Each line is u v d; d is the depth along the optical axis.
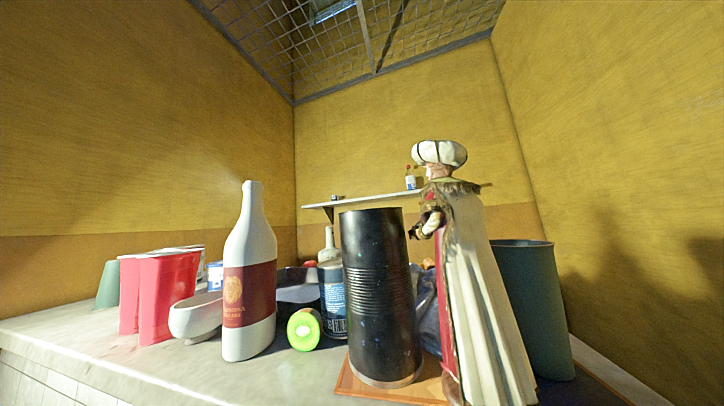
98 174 0.662
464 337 0.147
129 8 0.808
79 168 0.625
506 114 1.326
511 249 0.188
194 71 1.045
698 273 0.553
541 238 1.159
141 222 0.752
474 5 1.522
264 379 0.205
